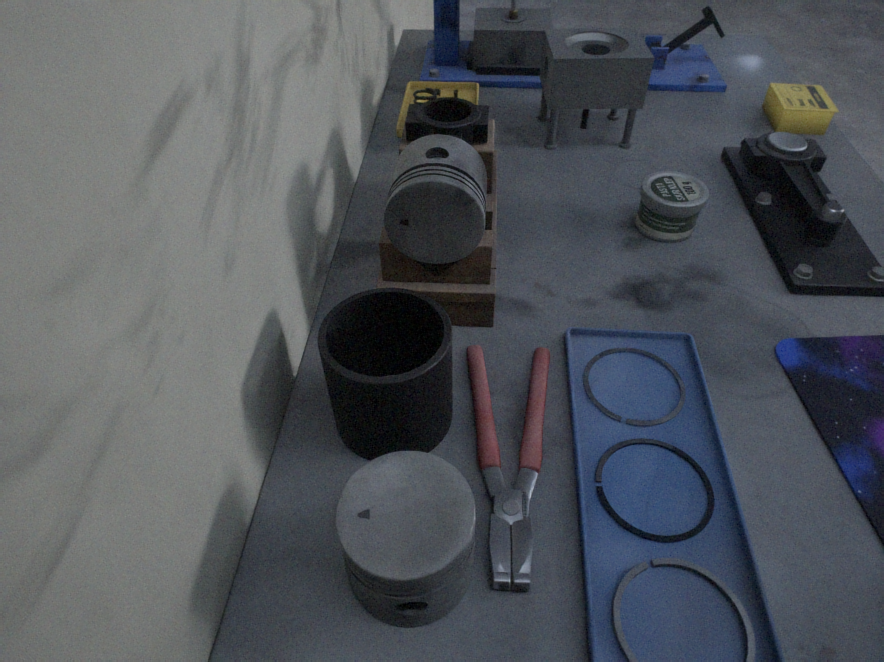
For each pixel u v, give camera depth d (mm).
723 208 658
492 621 361
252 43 379
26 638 204
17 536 198
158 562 288
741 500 415
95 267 232
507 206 663
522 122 799
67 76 213
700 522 397
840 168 714
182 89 294
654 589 370
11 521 195
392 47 935
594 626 348
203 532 336
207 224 326
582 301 556
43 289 205
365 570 314
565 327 532
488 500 416
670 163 724
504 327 533
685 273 583
